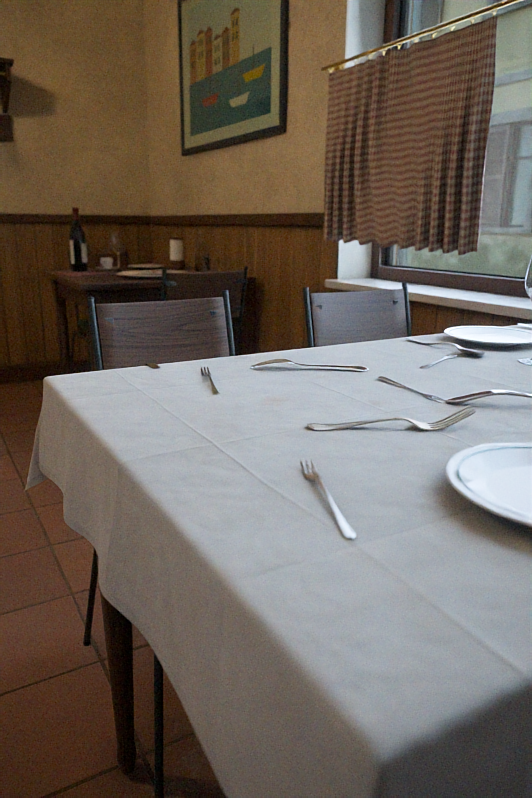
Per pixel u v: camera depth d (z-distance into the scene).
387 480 0.578
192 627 0.469
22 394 3.580
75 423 0.774
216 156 3.082
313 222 2.386
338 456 0.636
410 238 1.900
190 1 3.086
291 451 0.649
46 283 3.783
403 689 0.318
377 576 0.420
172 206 3.673
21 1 3.361
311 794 0.327
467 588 0.407
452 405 0.819
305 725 0.330
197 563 0.449
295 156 2.471
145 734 1.213
